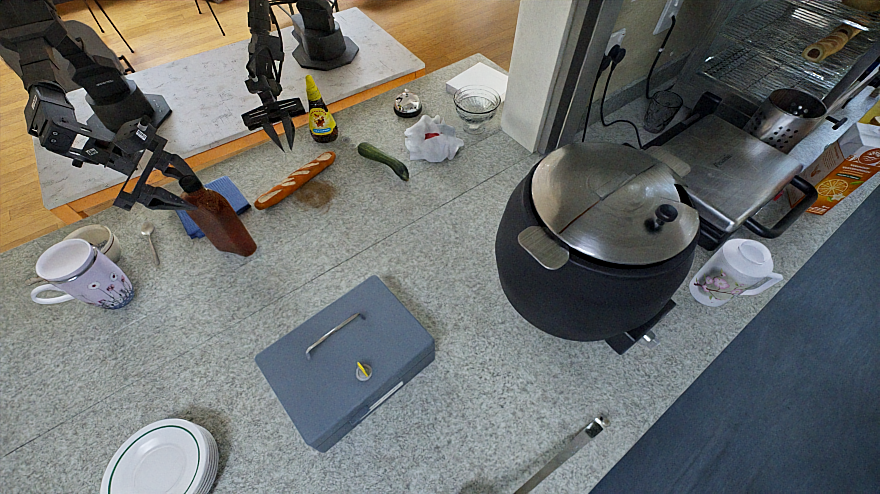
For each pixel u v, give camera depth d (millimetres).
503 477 627
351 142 1082
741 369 1636
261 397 696
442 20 3313
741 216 791
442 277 838
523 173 1016
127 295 782
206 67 1251
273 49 985
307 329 672
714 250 880
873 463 1440
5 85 2758
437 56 2994
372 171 1018
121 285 759
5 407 684
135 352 741
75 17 3317
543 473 586
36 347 746
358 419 615
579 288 588
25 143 2414
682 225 573
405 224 919
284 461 639
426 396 698
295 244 885
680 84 1137
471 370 725
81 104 1140
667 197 598
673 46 1154
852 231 2051
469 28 3239
